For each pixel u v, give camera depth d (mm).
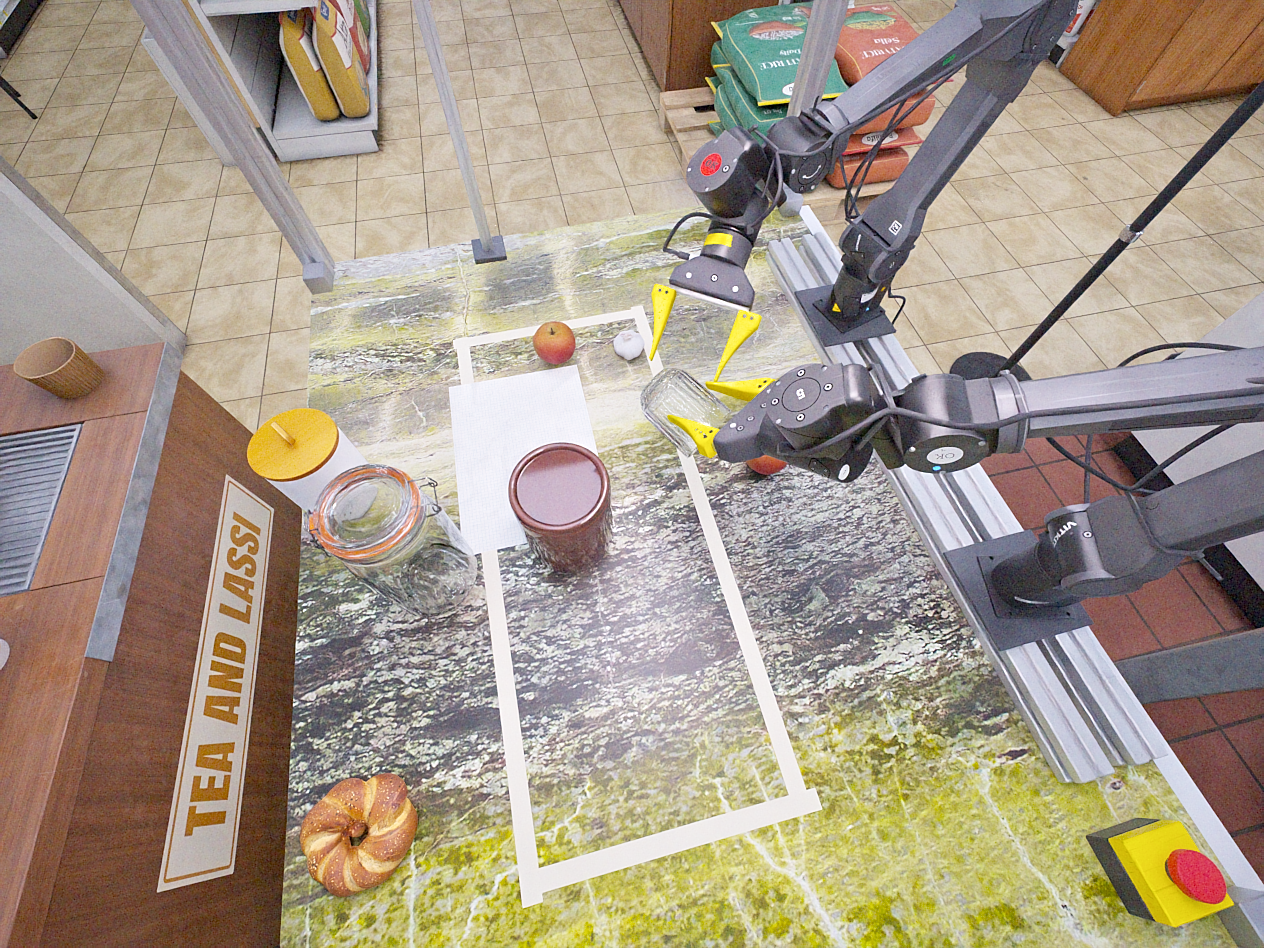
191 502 890
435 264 1022
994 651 668
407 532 519
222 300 2162
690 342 934
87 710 630
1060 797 608
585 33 3299
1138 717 612
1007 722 644
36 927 540
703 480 800
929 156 700
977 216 2481
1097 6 2969
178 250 2301
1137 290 2253
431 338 931
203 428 956
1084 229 2442
